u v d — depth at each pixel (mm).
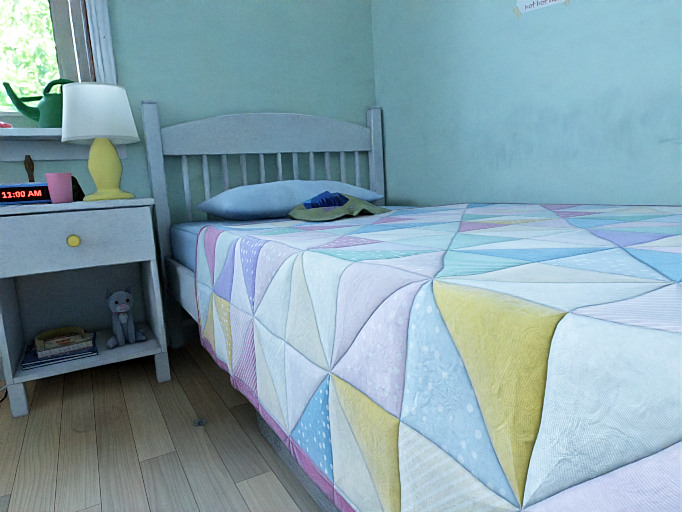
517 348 350
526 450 341
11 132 1491
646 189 1243
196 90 1869
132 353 1494
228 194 1642
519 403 348
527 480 339
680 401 257
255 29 1956
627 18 1230
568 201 1445
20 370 1401
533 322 346
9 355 1343
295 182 1728
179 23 1813
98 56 1685
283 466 1046
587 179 1382
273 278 773
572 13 1358
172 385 1520
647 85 1208
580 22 1341
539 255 591
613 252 581
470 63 1719
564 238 722
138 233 1446
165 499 958
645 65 1207
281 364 752
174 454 1120
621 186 1299
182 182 1881
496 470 363
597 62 1313
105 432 1243
